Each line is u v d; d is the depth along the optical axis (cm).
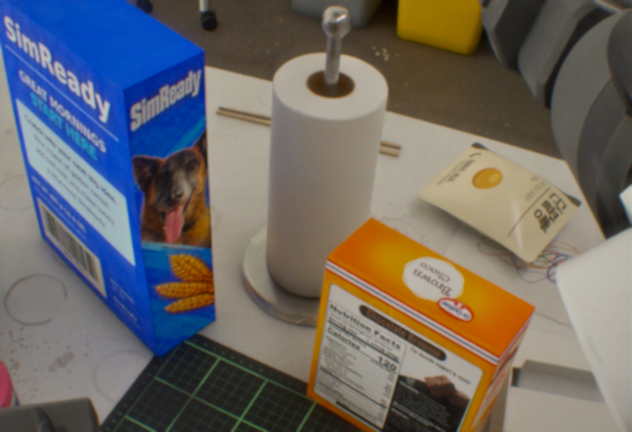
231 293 84.3
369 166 72.8
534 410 68.4
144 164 61.4
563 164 101.8
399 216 93.4
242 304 83.4
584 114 28.3
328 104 68.0
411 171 98.8
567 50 32.6
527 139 222.6
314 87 72.0
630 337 20.5
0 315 79.9
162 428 72.5
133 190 62.4
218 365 77.8
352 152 69.8
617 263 21.7
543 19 34.8
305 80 70.1
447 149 102.0
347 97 68.8
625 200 23.5
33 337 78.5
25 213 89.9
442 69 242.4
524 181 91.4
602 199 26.8
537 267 89.3
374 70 71.8
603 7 32.1
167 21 251.5
